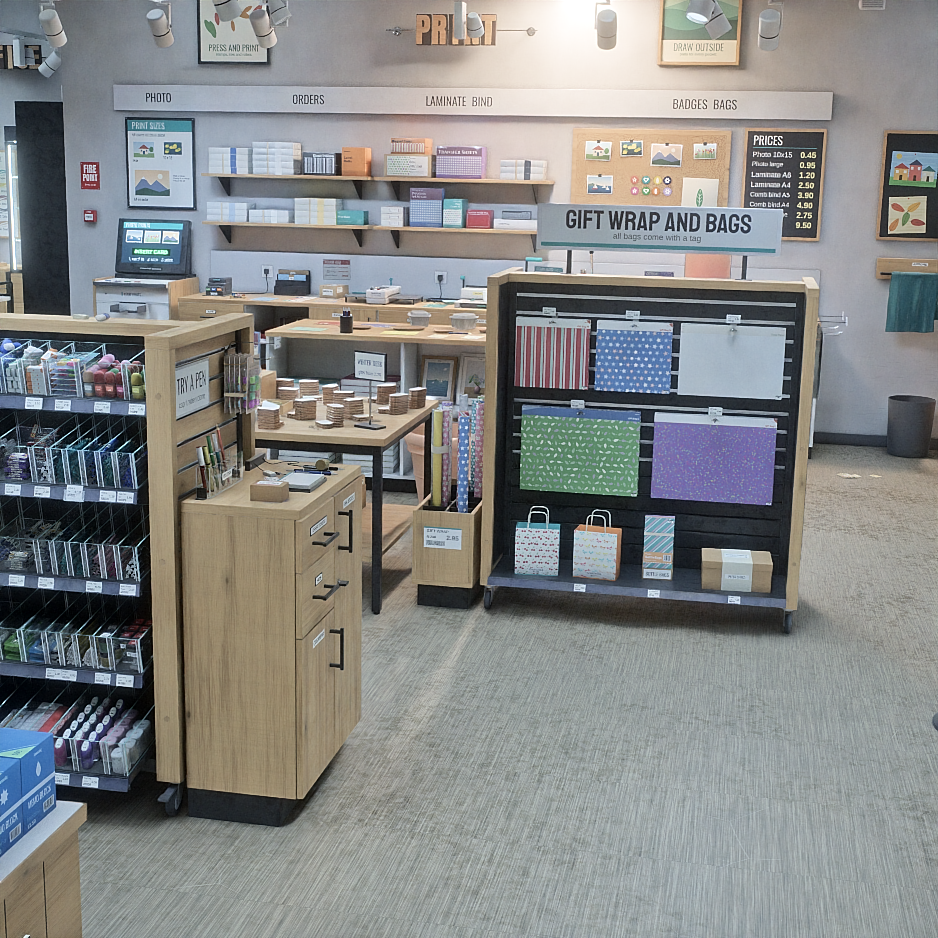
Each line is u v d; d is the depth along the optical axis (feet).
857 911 11.473
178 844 12.355
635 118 31.140
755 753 14.581
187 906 11.324
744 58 30.439
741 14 30.202
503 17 31.264
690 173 31.074
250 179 33.144
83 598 13.719
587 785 13.731
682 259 31.552
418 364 26.428
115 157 33.691
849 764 14.357
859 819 13.126
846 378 31.367
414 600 19.516
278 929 11.012
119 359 13.142
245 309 31.628
